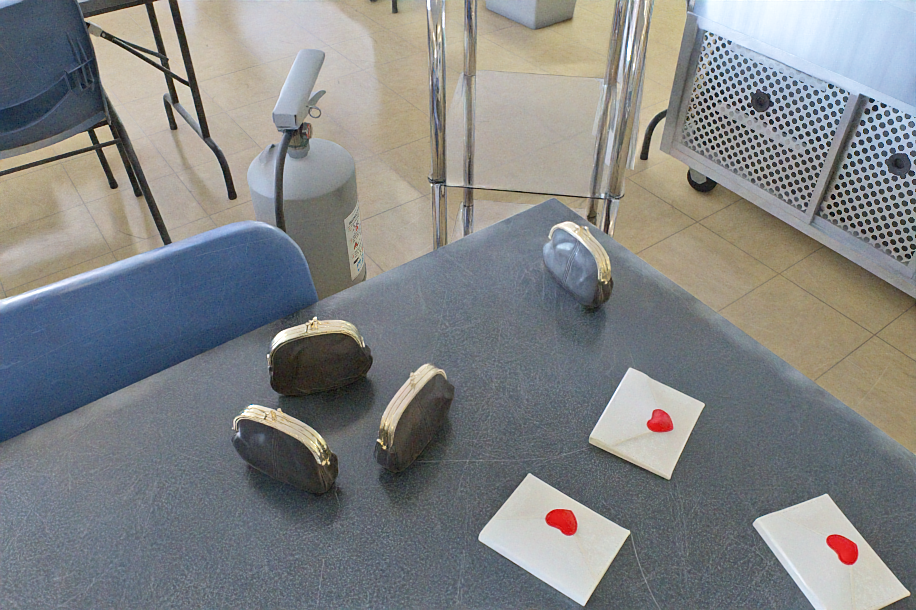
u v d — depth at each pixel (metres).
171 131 2.641
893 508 0.671
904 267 1.816
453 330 0.844
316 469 0.652
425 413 0.689
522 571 0.628
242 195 2.340
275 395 0.772
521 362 0.807
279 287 0.880
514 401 0.767
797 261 2.101
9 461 0.708
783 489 0.687
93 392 0.835
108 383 0.842
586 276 0.841
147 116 2.725
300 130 1.301
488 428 0.741
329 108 2.764
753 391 0.777
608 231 1.135
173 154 2.525
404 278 0.911
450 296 0.887
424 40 3.223
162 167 2.464
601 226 1.136
